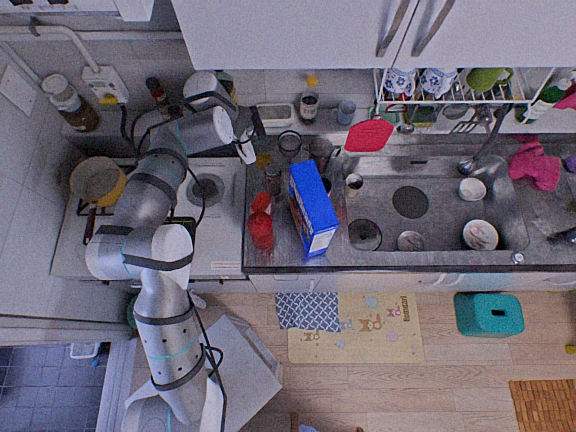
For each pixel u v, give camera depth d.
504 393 1.708
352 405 1.692
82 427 1.661
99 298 1.449
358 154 1.276
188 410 0.633
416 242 1.332
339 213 1.184
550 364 1.757
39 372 1.756
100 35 0.912
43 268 1.111
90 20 0.880
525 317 1.848
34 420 1.673
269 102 1.197
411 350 1.777
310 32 0.596
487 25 0.584
